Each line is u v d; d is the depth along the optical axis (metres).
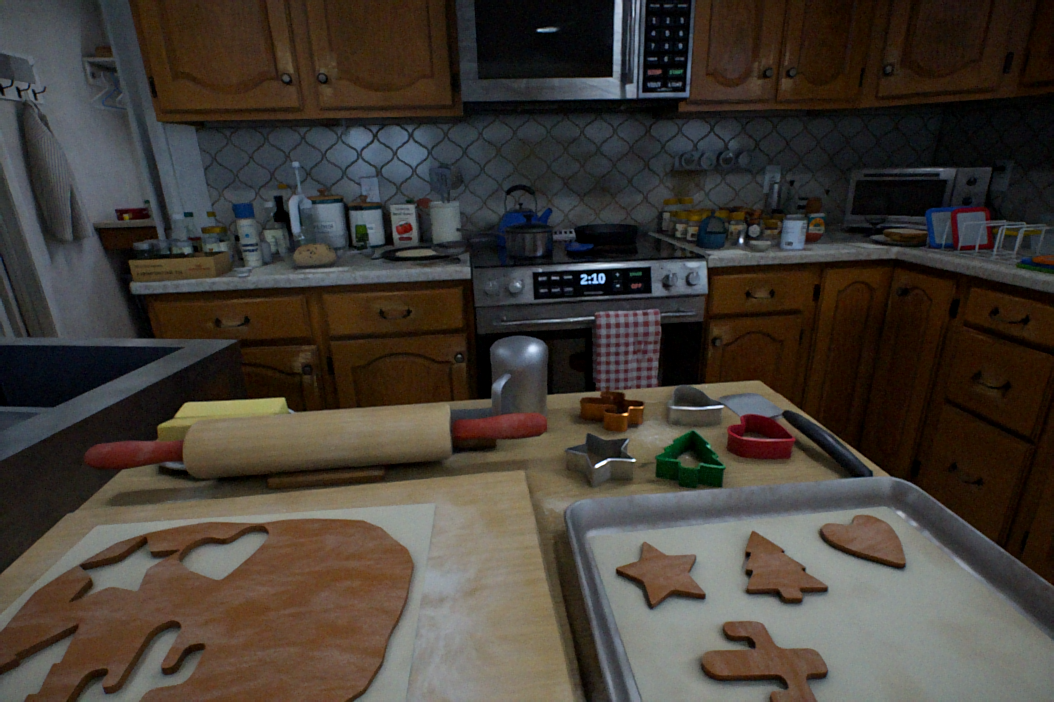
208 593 0.388
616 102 1.820
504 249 1.974
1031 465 1.425
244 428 0.540
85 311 3.500
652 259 1.721
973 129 2.169
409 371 1.767
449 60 1.761
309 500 0.505
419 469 0.586
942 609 0.385
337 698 0.310
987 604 0.388
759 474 0.559
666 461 0.547
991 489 1.520
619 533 0.473
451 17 1.733
